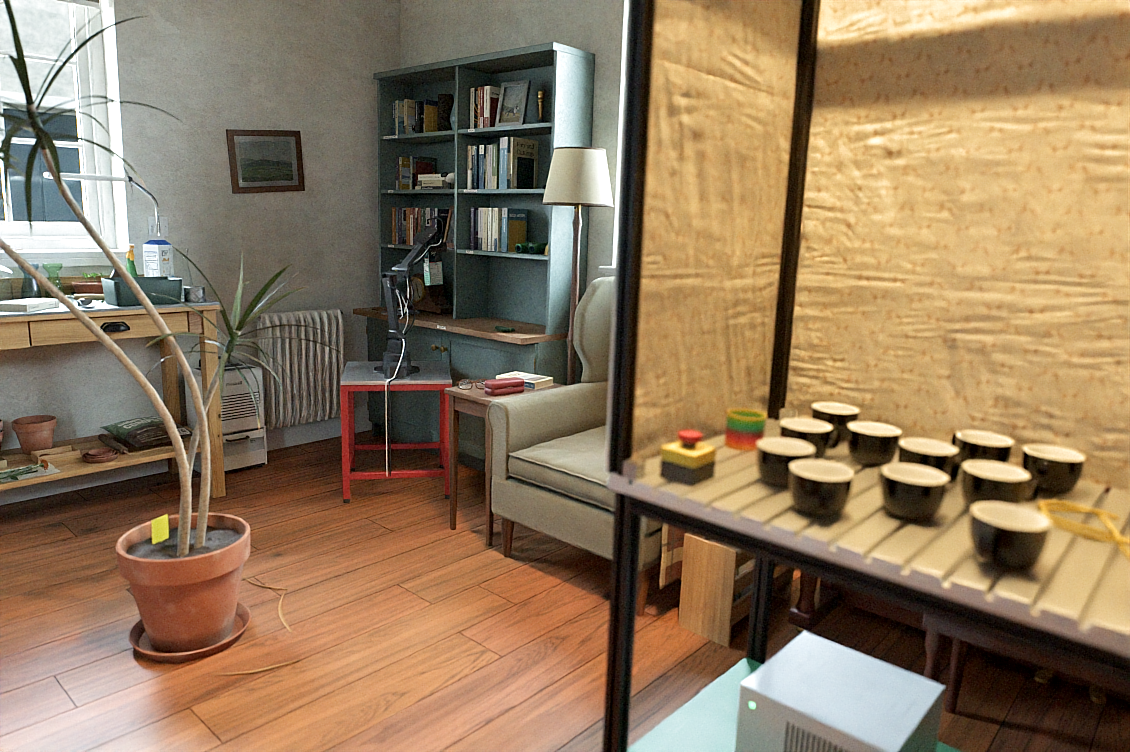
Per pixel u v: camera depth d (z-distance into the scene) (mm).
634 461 1298
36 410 3223
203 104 3540
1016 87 1356
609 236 3458
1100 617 864
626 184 1222
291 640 2246
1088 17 1272
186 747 1774
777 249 1654
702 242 1430
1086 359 1334
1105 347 1313
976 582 945
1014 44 1349
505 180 3542
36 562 2663
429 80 4014
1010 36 1352
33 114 1761
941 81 1437
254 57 3682
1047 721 1983
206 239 3648
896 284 1539
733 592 2268
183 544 2149
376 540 2969
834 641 2351
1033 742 1898
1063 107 1312
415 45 4189
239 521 2314
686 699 2036
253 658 2146
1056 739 1911
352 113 4122
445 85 4022
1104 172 1284
